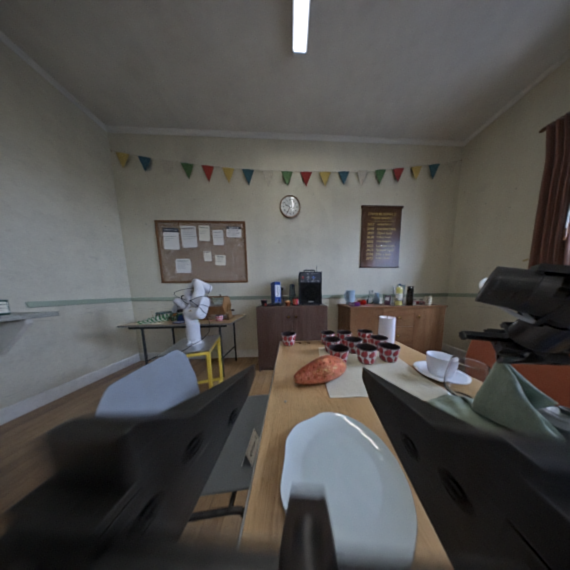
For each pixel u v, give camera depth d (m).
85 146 1.646
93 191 1.706
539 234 1.402
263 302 1.842
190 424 0.060
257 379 1.681
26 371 1.255
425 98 1.585
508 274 0.212
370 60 1.318
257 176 1.992
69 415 1.216
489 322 1.845
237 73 1.386
